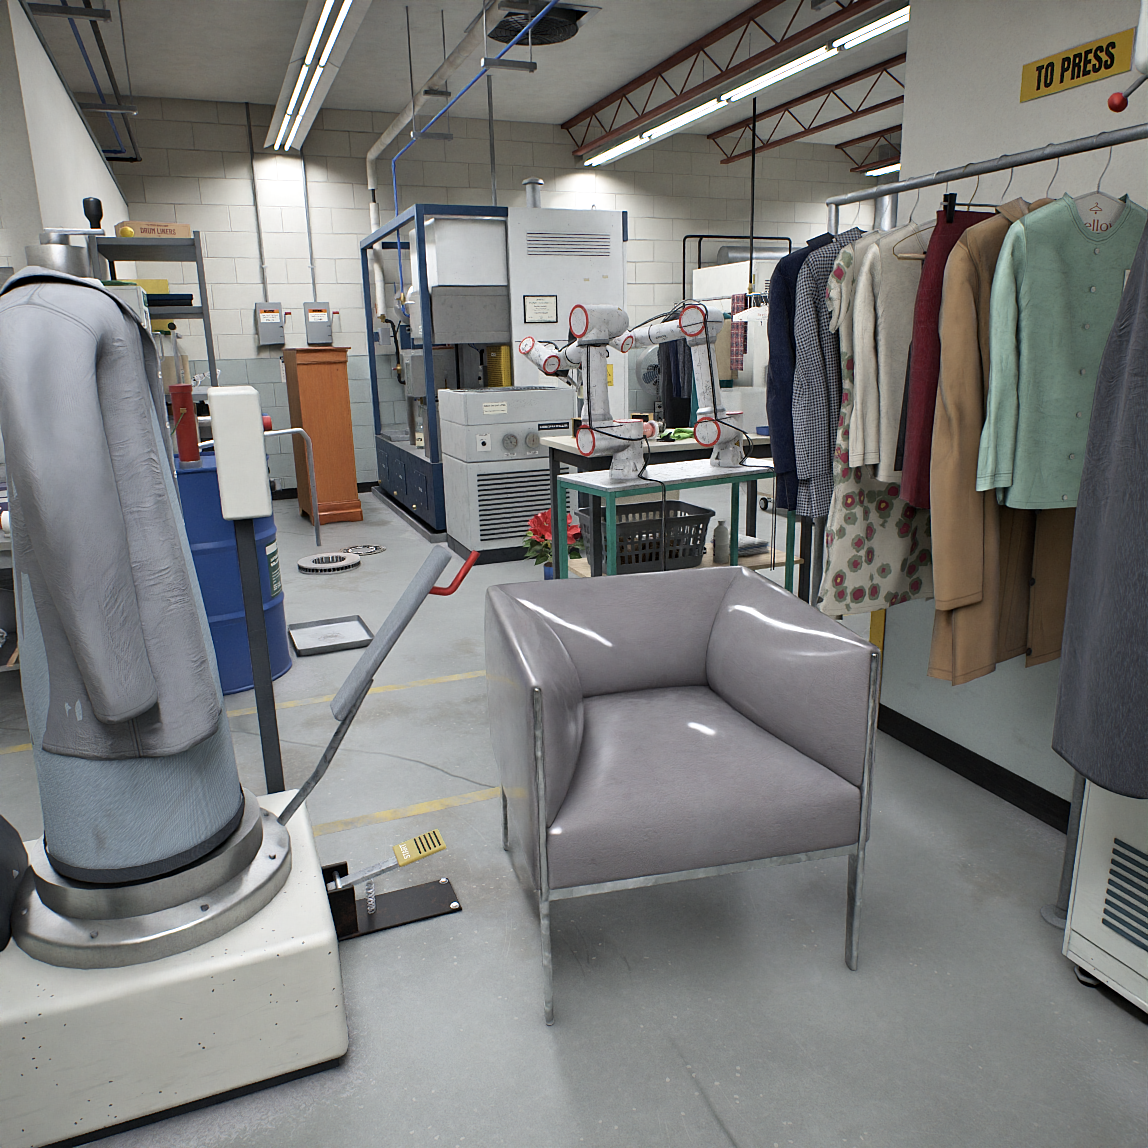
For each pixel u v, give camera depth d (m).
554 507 4.251
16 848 1.674
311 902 1.662
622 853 1.685
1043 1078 1.597
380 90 6.830
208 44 5.683
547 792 1.626
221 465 1.856
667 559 4.099
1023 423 1.809
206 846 1.587
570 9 5.281
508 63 3.979
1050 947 1.938
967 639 2.008
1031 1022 1.728
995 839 2.357
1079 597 1.527
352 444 6.705
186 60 5.987
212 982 1.506
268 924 1.601
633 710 1.990
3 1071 1.406
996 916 2.046
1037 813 2.448
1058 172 2.164
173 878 1.546
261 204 7.294
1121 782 1.450
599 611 2.159
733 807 1.731
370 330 7.656
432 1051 1.694
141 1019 1.473
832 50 5.080
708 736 1.867
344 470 6.719
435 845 2.093
